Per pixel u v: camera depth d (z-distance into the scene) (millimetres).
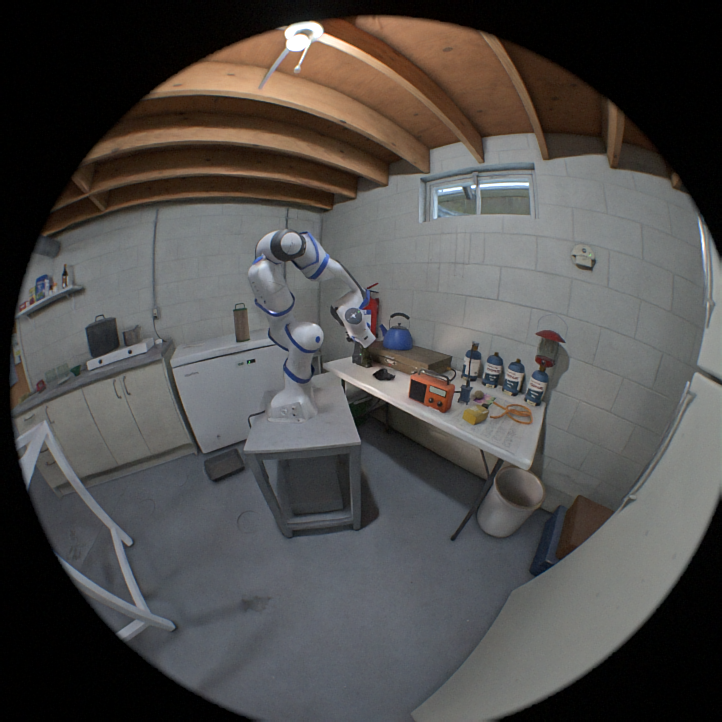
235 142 492
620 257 442
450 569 754
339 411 903
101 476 630
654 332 396
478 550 834
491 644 269
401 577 735
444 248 1160
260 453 643
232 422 1444
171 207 871
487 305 1084
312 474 1080
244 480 1213
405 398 939
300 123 607
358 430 1896
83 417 508
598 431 715
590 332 687
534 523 913
